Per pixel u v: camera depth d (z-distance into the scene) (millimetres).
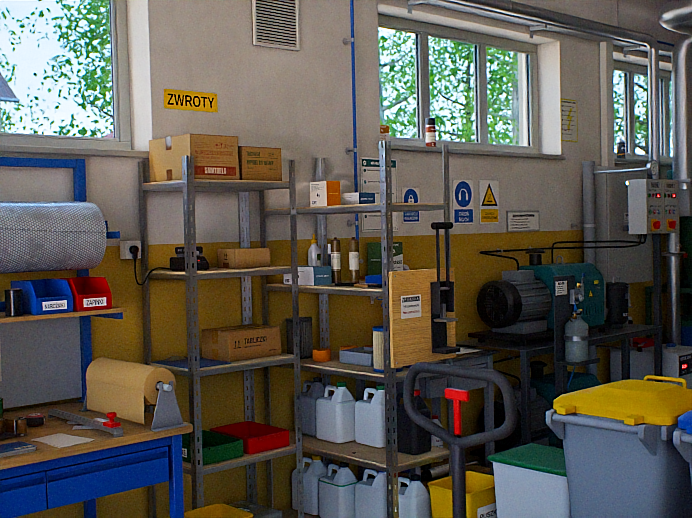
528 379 5241
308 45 4917
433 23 5832
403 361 4074
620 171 6315
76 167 3959
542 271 5701
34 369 3866
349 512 4552
